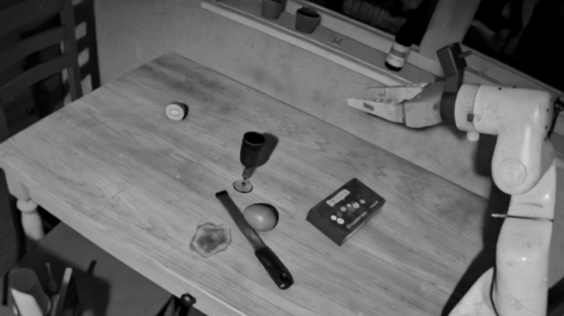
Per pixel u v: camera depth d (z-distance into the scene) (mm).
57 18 1906
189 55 1732
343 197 1123
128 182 1032
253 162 1038
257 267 936
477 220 1236
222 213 1031
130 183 1031
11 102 1872
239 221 1008
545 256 622
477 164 1442
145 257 891
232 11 1513
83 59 2018
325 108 1591
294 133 1351
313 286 931
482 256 1123
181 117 1249
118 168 1059
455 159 1469
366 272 994
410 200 1234
